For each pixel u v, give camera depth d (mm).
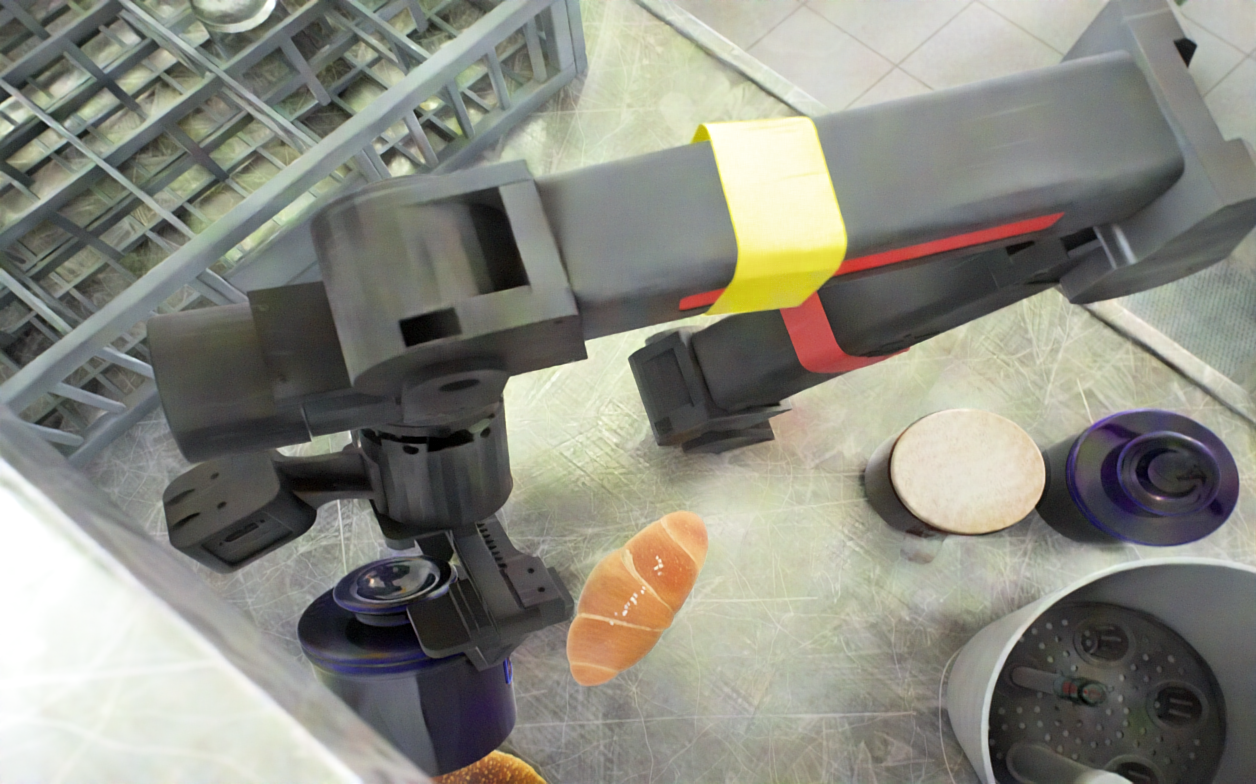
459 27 783
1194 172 309
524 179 303
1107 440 611
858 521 684
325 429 370
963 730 561
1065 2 1761
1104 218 343
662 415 579
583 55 752
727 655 664
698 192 308
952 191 308
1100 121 314
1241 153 306
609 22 782
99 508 181
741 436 587
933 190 308
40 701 156
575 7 687
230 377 343
